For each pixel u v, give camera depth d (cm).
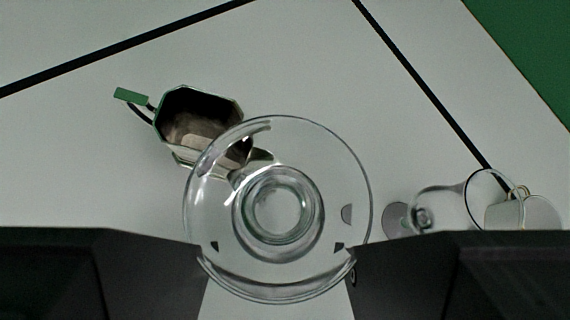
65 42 38.6
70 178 34.2
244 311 33.9
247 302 34.2
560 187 48.4
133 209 34.6
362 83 46.2
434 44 51.7
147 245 7.2
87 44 39.1
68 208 33.3
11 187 32.7
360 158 42.4
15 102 35.3
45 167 33.9
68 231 5.3
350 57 47.2
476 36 54.4
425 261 6.2
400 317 7.5
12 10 38.3
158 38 41.4
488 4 53.1
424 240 6.3
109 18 40.8
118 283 5.9
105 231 5.4
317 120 42.8
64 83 37.1
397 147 44.2
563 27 46.4
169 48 41.3
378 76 47.2
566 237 5.4
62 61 37.8
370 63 47.6
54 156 34.5
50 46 38.0
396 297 7.7
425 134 45.9
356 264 11.7
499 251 5.1
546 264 5.0
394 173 42.9
